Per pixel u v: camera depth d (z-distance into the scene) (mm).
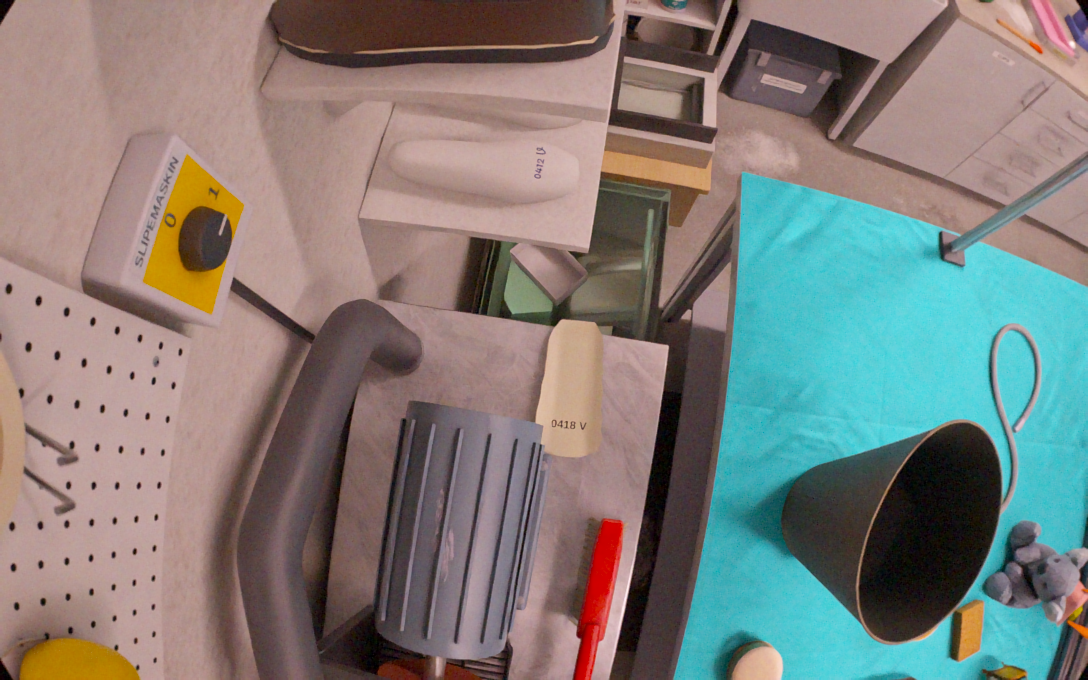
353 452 745
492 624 535
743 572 754
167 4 259
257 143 436
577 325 768
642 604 1527
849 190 1776
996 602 713
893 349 814
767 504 774
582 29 368
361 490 735
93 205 255
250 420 511
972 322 820
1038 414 781
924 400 796
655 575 1327
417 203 706
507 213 700
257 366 515
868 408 797
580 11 348
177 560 384
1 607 156
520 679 679
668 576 1325
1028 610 700
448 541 526
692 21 1360
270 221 493
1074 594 591
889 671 704
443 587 517
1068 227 1599
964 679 684
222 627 454
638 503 726
